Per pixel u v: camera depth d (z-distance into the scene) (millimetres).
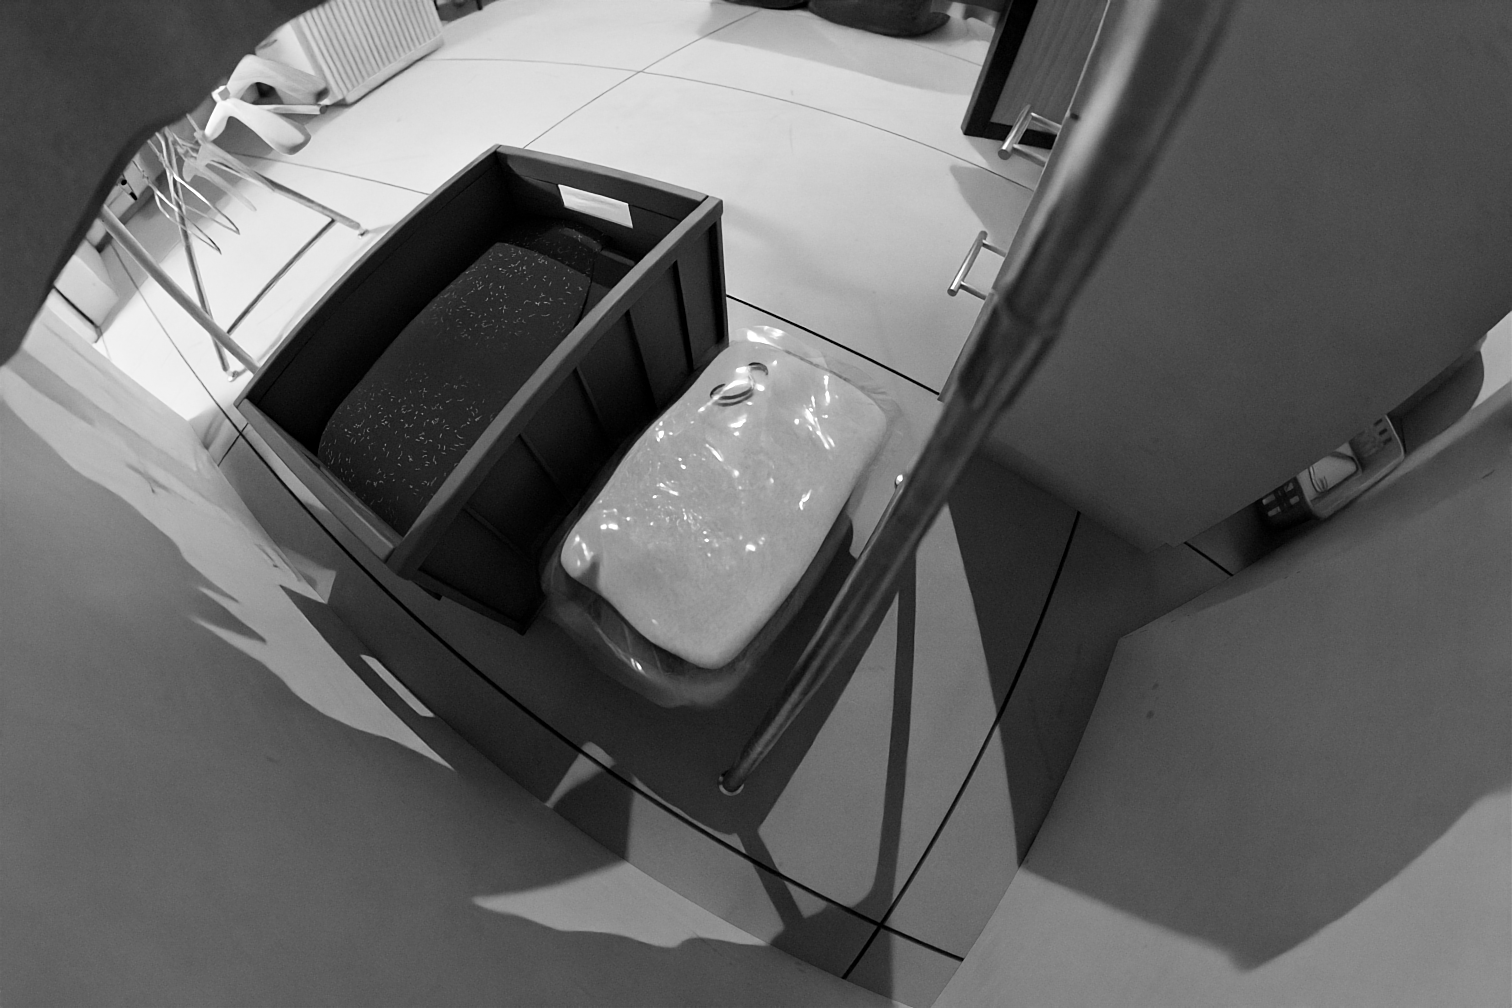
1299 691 250
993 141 944
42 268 66
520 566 534
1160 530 553
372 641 592
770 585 439
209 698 238
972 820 509
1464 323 142
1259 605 339
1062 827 459
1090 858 384
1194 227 276
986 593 600
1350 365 249
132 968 62
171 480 460
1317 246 212
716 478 472
